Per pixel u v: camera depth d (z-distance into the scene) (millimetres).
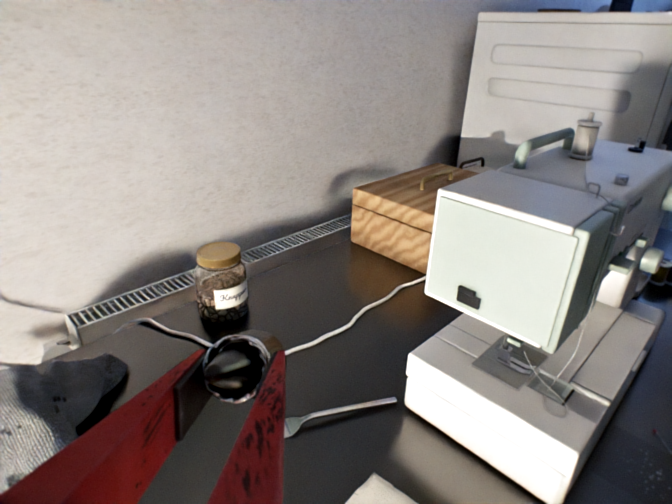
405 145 1450
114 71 774
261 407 125
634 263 449
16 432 422
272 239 1166
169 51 829
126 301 880
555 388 487
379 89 1274
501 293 405
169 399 138
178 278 954
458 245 423
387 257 925
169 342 655
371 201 909
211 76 903
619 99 1223
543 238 363
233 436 508
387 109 1327
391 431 522
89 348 637
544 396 460
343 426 526
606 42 1204
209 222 1011
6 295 767
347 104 1202
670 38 1108
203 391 164
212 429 516
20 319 795
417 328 706
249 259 1073
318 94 1119
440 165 1118
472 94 1512
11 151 706
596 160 542
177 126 886
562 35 1273
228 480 93
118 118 803
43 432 419
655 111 1171
